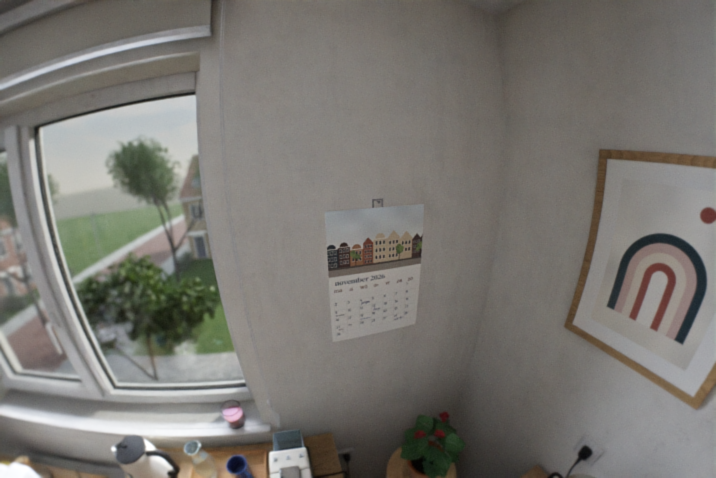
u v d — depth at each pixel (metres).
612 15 0.301
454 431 0.721
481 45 0.649
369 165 0.649
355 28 0.551
